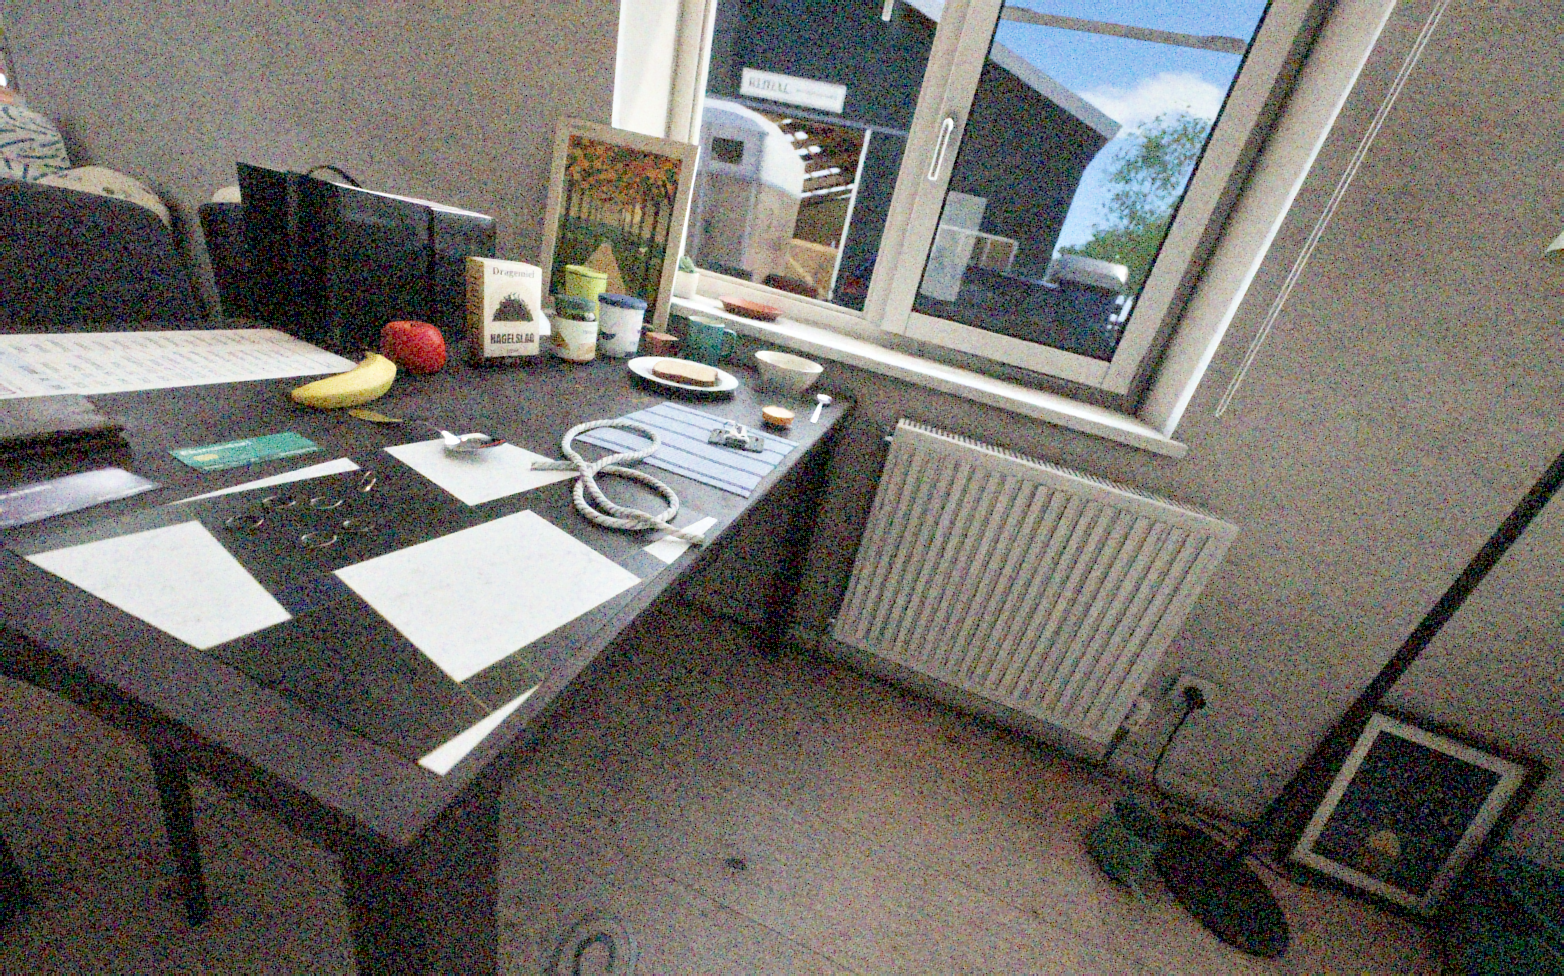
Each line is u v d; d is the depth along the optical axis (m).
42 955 0.663
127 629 0.289
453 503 0.468
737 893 0.903
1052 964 0.914
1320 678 1.150
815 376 1.098
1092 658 1.173
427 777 0.255
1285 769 1.233
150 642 0.285
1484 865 1.107
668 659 1.353
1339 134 0.883
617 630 0.373
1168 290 1.186
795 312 1.486
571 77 1.215
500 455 0.570
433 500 0.465
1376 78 0.851
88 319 0.750
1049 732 1.372
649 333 1.172
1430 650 1.075
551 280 1.333
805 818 1.052
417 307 0.830
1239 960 0.993
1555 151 0.821
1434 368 0.940
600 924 0.821
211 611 0.310
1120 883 1.079
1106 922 1.001
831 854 0.999
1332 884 1.177
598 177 1.251
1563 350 0.886
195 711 0.258
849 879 0.965
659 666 1.324
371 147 1.423
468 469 0.527
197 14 1.451
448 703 0.292
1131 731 1.313
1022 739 1.381
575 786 1.005
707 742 1.158
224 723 0.256
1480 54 0.812
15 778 0.820
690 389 0.945
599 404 0.791
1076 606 1.146
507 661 0.326
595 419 0.732
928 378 1.164
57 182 1.517
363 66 1.356
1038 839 1.127
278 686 0.278
